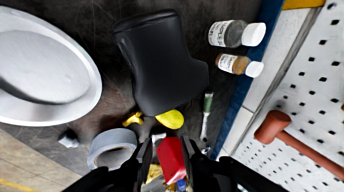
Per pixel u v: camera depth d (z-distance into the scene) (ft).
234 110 1.423
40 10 0.350
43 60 0.394
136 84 0.394
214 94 1.174
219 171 0.197
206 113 1.154
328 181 0.744
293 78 0.812
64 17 0.389
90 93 0.505
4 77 0.360
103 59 0.526
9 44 0.328
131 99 0.721
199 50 0.772
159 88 0.421
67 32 0.415
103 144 0.656
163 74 0.403
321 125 0.725
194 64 0.452
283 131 0.846
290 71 0.818
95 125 0.694
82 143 0.717
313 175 0.832
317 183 0.815
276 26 0.862
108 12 0.444
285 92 0.888
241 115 1.488
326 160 0.635
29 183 3.642
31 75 0.397
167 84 0.429
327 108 0.676
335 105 0.637
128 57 0.351
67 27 0.408
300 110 0.822
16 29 0.317
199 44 0.745
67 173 4.262
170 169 0.916
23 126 0.500
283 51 0.870
